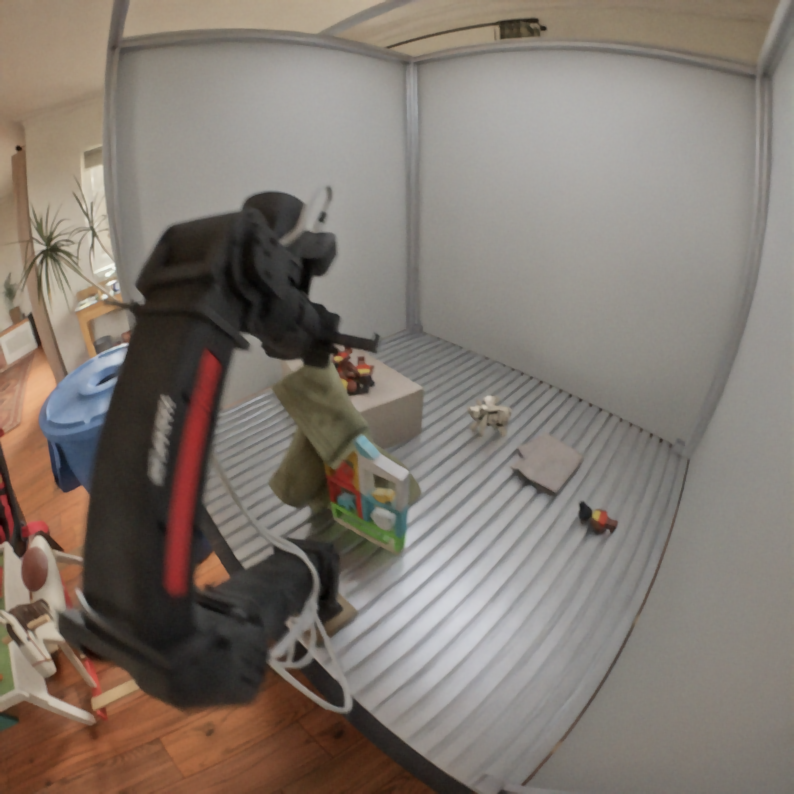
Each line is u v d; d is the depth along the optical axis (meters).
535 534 0.594
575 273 0.813
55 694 0.605
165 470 0.135
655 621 0.334
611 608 0.448
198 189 0.630
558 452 0.742
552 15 1.002
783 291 0.263
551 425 0.852
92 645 0.094
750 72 0.192
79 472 0.915
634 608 0.437
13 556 0.777
